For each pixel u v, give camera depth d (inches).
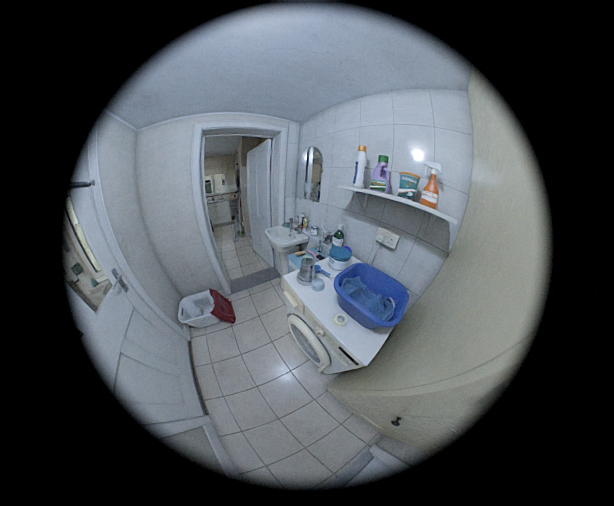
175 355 12.38
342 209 35.17
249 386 18.66
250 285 61.40
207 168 104.87
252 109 21.87
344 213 34.97
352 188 21.85
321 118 28.02
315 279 23.54
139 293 9.60
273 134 36.77
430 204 12.81
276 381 22.62
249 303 51.18
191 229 32.07
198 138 18.68
